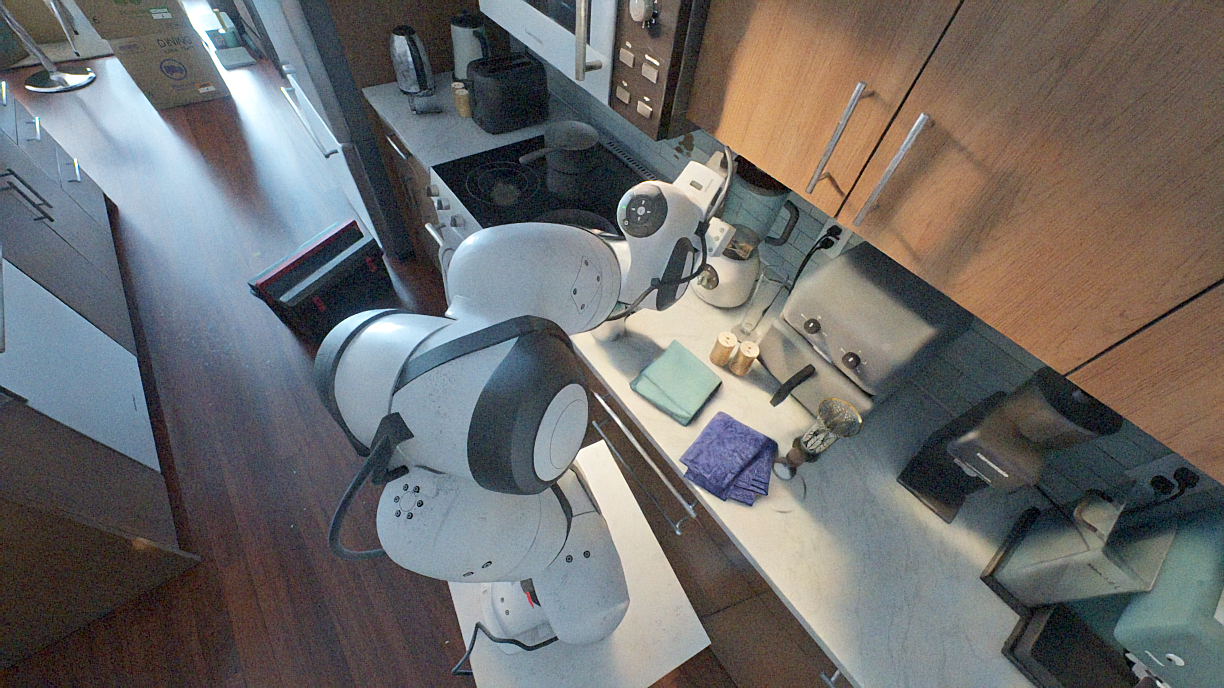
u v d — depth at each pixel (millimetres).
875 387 839
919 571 857
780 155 781
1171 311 495
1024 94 504
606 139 1635
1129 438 834
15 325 1295
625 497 958
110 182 2588
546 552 434
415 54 1571
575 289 378
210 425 1809
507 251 336
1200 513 699
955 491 941
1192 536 673
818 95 685
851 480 954
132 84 3208
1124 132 458
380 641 1447
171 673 1352
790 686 1049
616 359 1081
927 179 618
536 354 297
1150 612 617
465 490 336
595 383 1188
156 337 2021
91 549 1222
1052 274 556
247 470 1720
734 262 1109
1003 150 540
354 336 331
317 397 1925
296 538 1598
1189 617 570
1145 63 429
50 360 1354
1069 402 702
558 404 288
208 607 1456
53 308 1496
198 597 1469
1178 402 516
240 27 3892
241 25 3805
